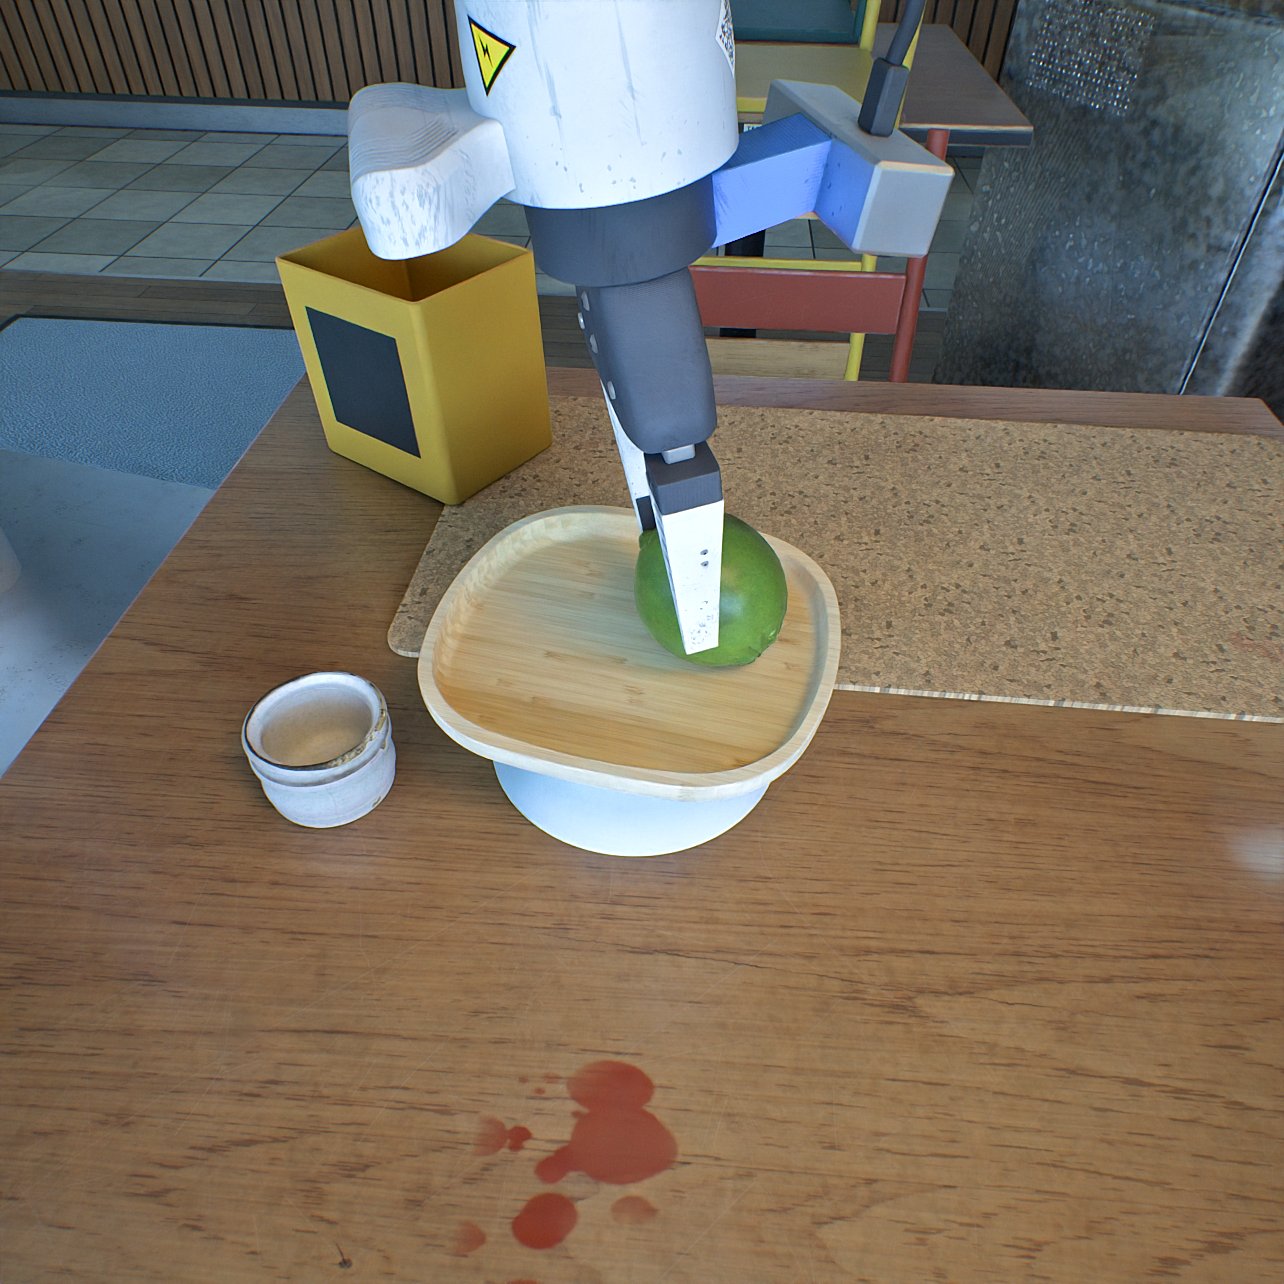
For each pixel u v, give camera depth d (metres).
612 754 0.385
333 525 0.607
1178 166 1.390
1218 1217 0.318
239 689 0.497
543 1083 0.348
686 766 0.380
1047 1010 0.371
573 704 0.404
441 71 3.730
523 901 0.405
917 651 0.519
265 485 0.640
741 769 0.363
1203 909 0.405
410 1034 0.361
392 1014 0.367
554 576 0.464
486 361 0.585
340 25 3.653
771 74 1.405
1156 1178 0.327
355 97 0.287
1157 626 0.536
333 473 0.652
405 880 0.412
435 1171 0.326
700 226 0.281
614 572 0.467
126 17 3.693
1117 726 0.484
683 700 0.406
